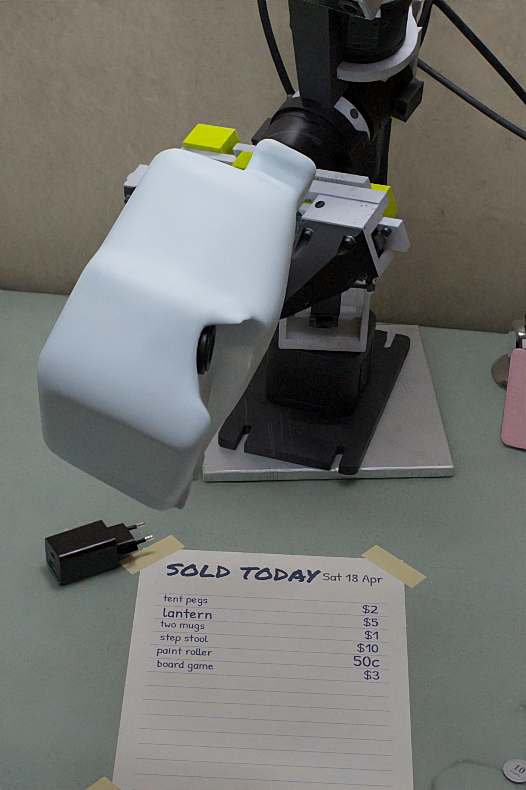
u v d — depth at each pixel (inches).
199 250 33.79
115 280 33.01
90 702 51.72
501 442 62.38
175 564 56.62
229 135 43.08
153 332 32.62
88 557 55.38
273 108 63.85
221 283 33.54
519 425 61.56
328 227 39.89
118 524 56.78
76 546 55.31
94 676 52.56
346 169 42.60
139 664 53.00
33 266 69.06
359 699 52.18
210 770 49.79
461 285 67.56
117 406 32.84
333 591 55.88
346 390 61.07
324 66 41.59
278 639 54.07
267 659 53.37
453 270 67.20
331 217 39.96
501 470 61.11
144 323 32.67
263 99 63.67
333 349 60.47
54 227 67.87
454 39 61.52
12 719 51.07
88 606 54.95
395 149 64.34
